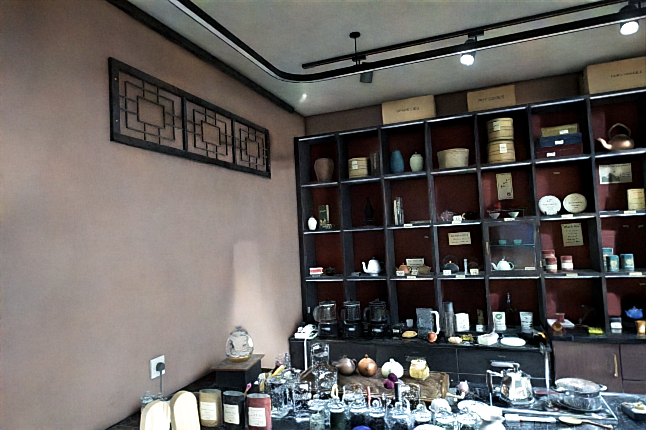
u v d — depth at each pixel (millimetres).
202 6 2063
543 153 3067
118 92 1896
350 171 3614
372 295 3736
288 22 2260
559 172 3238
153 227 2073
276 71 2383
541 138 3068
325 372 2140
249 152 3008
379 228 3459
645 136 2955
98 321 1743
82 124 1735
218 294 2541
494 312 3213
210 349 2432
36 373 1490
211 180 2553
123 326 1861
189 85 2416
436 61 2887
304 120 4037
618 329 2845
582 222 3174
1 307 1397
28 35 1547
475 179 3455
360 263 3784
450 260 3507
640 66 2858
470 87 3457
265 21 2237
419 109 3385
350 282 3664
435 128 3582
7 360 1404
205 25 1806
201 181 2460
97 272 1754
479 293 3419
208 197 2513
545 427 1547
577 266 3177
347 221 3703
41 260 1535
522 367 2784
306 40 2477
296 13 2173
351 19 2263
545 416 1636
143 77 2048
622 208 3085
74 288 1651
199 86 2504
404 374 2043
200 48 2489
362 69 2392
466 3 2164
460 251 3481
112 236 1838
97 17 1843
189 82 2418
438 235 3548
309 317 3708
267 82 3109
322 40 2488
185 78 2386
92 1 1824
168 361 2107
